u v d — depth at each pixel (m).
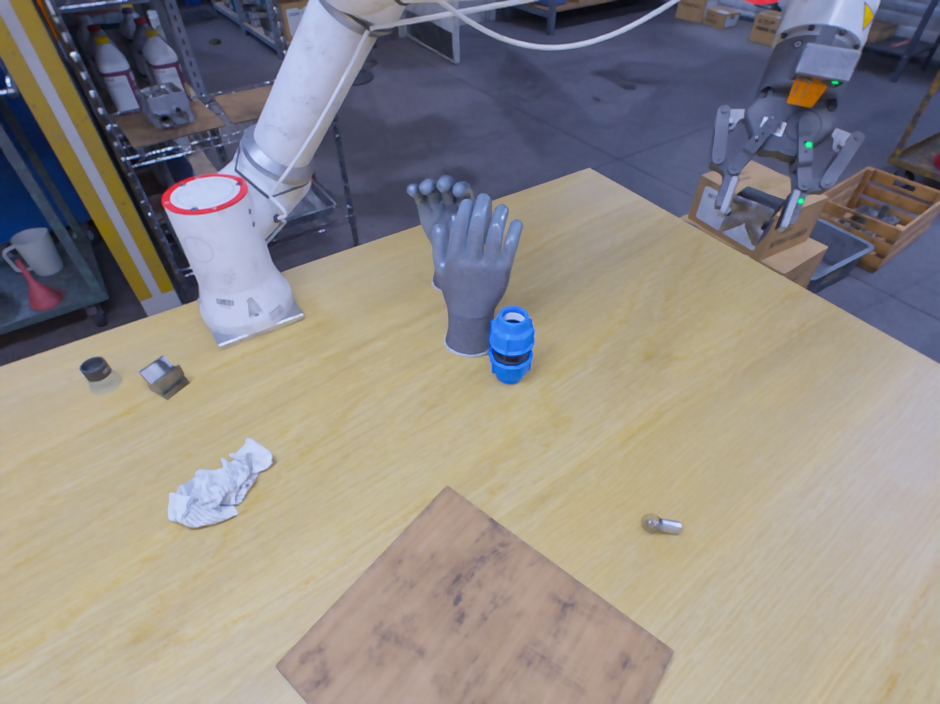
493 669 0.521
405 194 2.730
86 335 1.987
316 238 2.444
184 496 0.644
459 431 0.741
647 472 0.693
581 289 0.966
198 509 0.639
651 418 0.755
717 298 0.945
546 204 1.182
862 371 0.818
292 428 0.747
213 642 0.551
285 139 0.789
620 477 0.688
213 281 0.810
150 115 1.808
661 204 2.644
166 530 0.640
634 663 0.524
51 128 1.531
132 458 0.713
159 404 0.779
